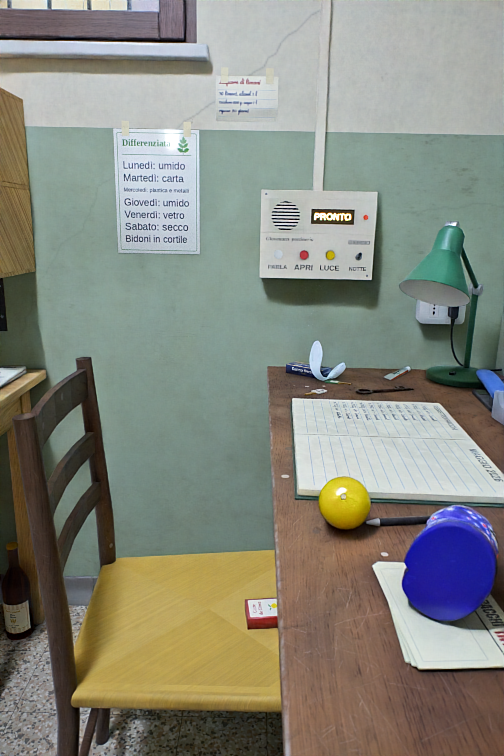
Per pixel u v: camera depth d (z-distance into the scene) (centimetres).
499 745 40.5
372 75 135.7
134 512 165.6
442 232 116.4
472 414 113.4
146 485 163.4
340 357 153.2
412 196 142.5
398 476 80.9
